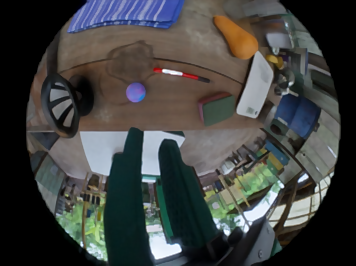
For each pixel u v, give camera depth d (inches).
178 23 3.72
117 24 2.32
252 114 10.89
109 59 4.04
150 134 15.97
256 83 7.90
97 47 2.82
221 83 7.64
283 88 8.26
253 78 7.39
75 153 34.01
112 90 5.23
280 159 86.84
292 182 58.39
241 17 3.32
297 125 17.45
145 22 2.88
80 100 3.25
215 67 6.59
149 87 6.17
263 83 8.21
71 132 2.85
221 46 5.46
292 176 62.08
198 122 9.56
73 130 2.87
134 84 4.79
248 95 8.59
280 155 88.18
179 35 4.39
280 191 74.94
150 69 5.42
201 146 65.79
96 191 71.76
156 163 21.41
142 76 5.53
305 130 13.54
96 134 12.06
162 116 7.93
